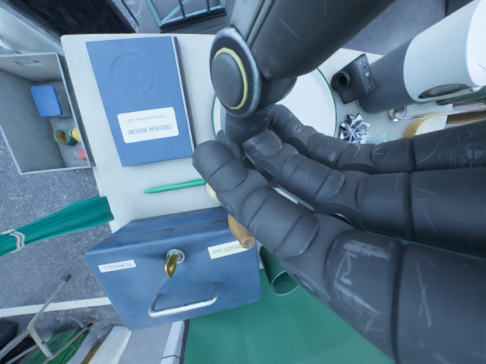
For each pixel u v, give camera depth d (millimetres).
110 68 165
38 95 601
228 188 53
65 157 747
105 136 193
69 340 953
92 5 348
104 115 186
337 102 253
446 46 131
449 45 129
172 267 150
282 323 294
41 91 600
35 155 619
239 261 185
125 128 185
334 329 271
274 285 242
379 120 282
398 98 199
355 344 240
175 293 178
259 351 251
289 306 333
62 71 512
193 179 235
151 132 194
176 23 483
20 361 878
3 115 516
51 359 838
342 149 63
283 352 245
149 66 173
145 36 174
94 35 162
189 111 198
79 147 751
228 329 292
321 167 55
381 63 202
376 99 225
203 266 176
